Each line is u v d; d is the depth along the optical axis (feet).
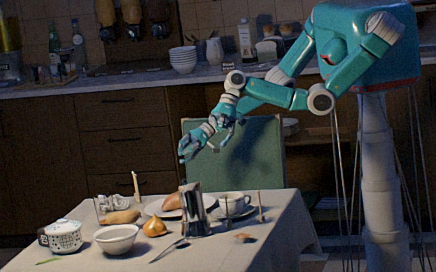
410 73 12.147
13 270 11.168
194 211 11.352
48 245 11.714
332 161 20.080
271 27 19.110
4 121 19.183
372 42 11.626
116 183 18.842
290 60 13.669
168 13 19.799
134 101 18.448
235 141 14.368
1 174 19.466
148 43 20.044
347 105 17.574
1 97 19.039
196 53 18.581
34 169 19.269
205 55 19.593
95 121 18.729
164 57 20.032
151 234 11.571
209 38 19.114
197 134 13.333
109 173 18.909
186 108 19.255
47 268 11.091
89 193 19.132
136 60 20.190
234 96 11.833
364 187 12.946
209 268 10.452
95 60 20.815
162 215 12.195
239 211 11.861
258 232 11.307
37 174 19.278
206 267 10.496
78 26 20.730
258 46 18.178
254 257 10.614
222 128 11.782
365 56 11.684
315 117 19.037
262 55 18.200
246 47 18.672
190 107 19.478
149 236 11.603
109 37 19.718
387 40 11.610
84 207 13.097
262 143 14.220
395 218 12.956
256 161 14.293
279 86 11.923
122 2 19.612
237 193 12.038
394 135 17.434
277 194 12.563
